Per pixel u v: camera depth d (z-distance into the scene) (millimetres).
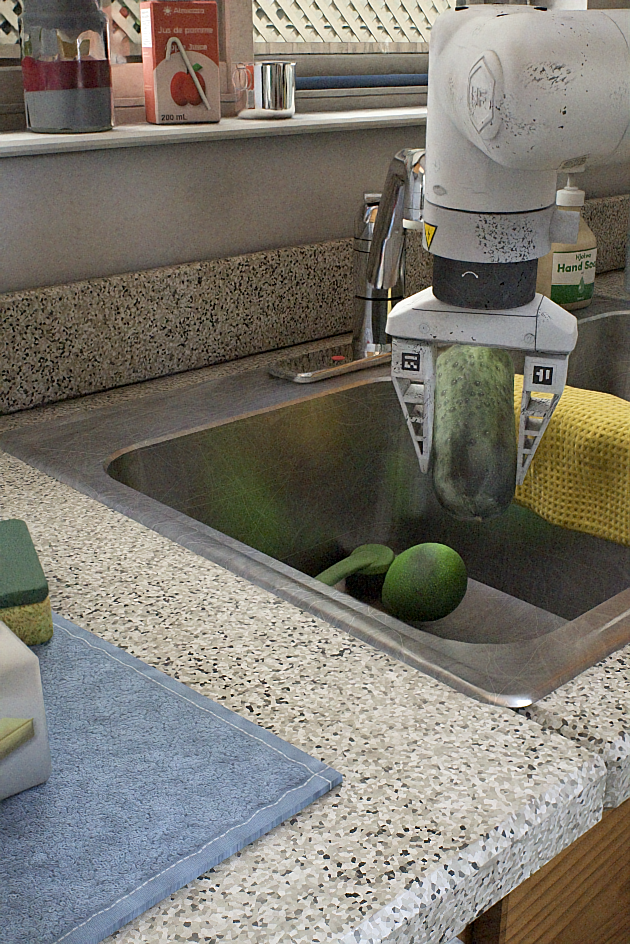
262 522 943
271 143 1045
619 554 882
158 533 688
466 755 471
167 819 426
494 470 680
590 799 465
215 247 1033
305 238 1107
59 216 913
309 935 375
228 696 515
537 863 447
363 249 1013
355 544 1032
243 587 619
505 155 518
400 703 509
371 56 1276
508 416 713
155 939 373
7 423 891
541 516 920
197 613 591
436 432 717
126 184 948
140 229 971
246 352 1068
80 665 534
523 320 633
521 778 455
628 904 596
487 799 443
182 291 996
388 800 443
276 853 414
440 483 690
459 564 887
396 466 1028
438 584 873
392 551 995
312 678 529
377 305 1026
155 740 476
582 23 499
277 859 411
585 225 1224
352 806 440
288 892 394
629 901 596
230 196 1028
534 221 602
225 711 496
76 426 875
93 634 562
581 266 1227
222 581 626
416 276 1207
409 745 478
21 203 886
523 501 935
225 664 542
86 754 466
